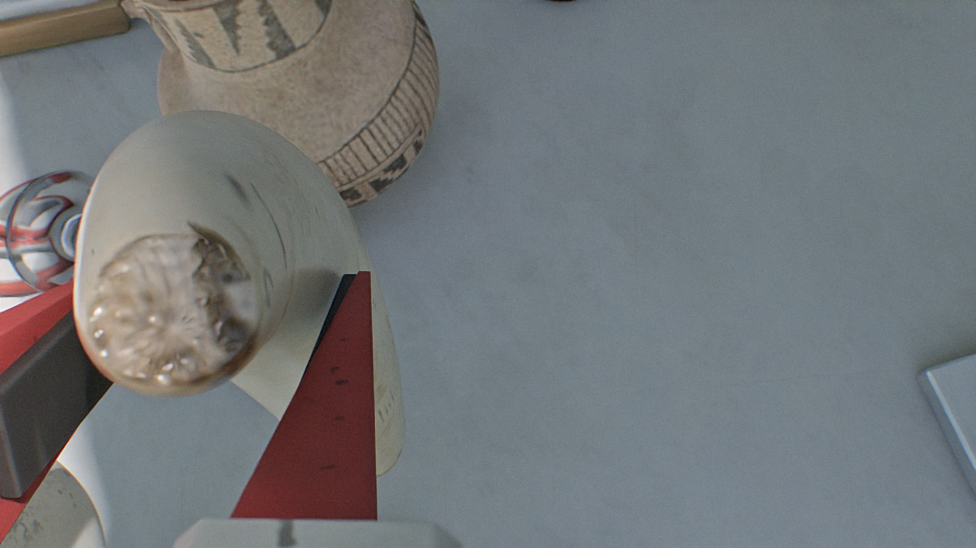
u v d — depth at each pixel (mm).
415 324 453
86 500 178
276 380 119
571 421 425
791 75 486
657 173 472
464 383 438
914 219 445
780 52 493
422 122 419
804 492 400
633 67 499
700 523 400
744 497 402
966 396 394
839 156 464
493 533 408
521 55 511
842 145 466
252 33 353
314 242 88
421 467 424
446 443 427
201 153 70
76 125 527
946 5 493
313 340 107
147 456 442
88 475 441
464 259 464
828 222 450
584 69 503
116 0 514
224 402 448
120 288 56
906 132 465
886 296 432
